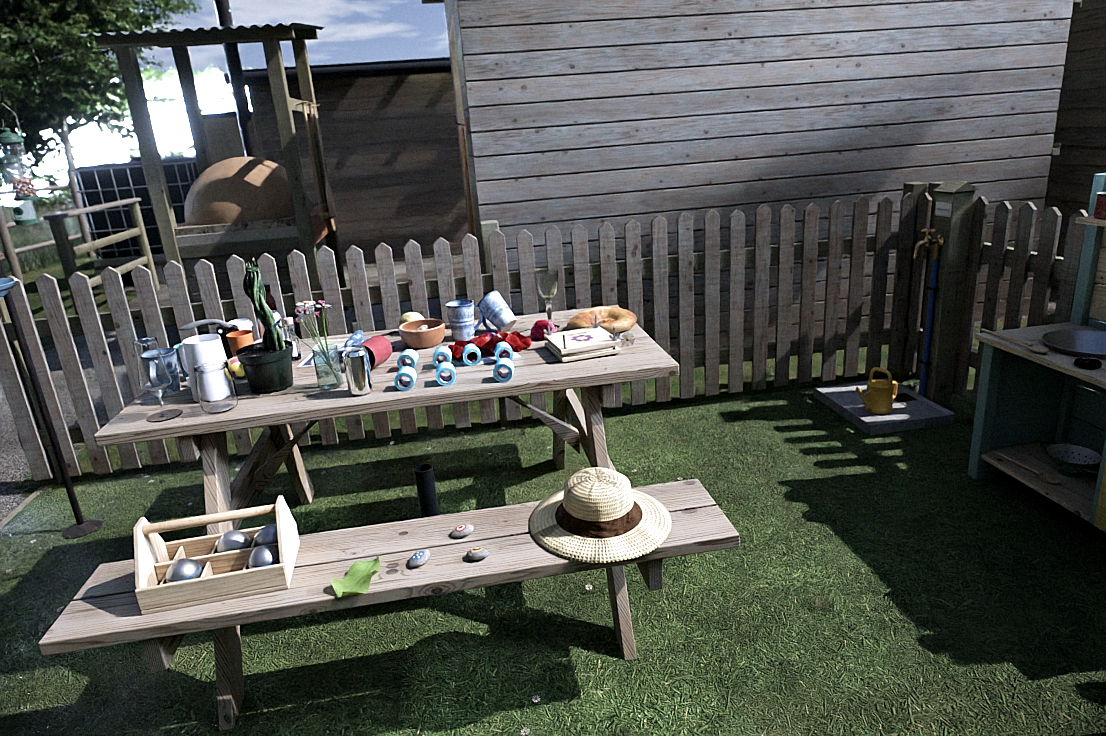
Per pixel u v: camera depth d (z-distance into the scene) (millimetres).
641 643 1921
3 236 8473
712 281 3270
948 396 3255
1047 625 1877
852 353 3501
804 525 2408
